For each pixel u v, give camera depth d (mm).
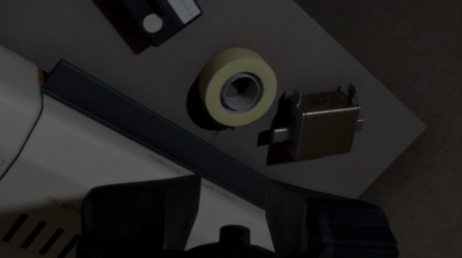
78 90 346
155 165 365
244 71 392
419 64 580
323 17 731
